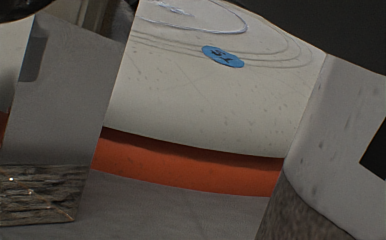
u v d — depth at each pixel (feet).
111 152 1.324
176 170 1.347
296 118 1.430
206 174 1.364
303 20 0.390
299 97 1.469
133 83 1.324
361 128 0.771
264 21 1.855
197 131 1.339
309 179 0.812
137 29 1.447
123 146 1.329
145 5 1.611
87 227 1.146
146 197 1.288
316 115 0.829
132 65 1.346
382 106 0.758
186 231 1.222
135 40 1.398
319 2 0.379
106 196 1.251
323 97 0.827
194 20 1.618
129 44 1.382
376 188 0.753
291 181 0.839
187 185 1.360
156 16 1.556
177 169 1.348
